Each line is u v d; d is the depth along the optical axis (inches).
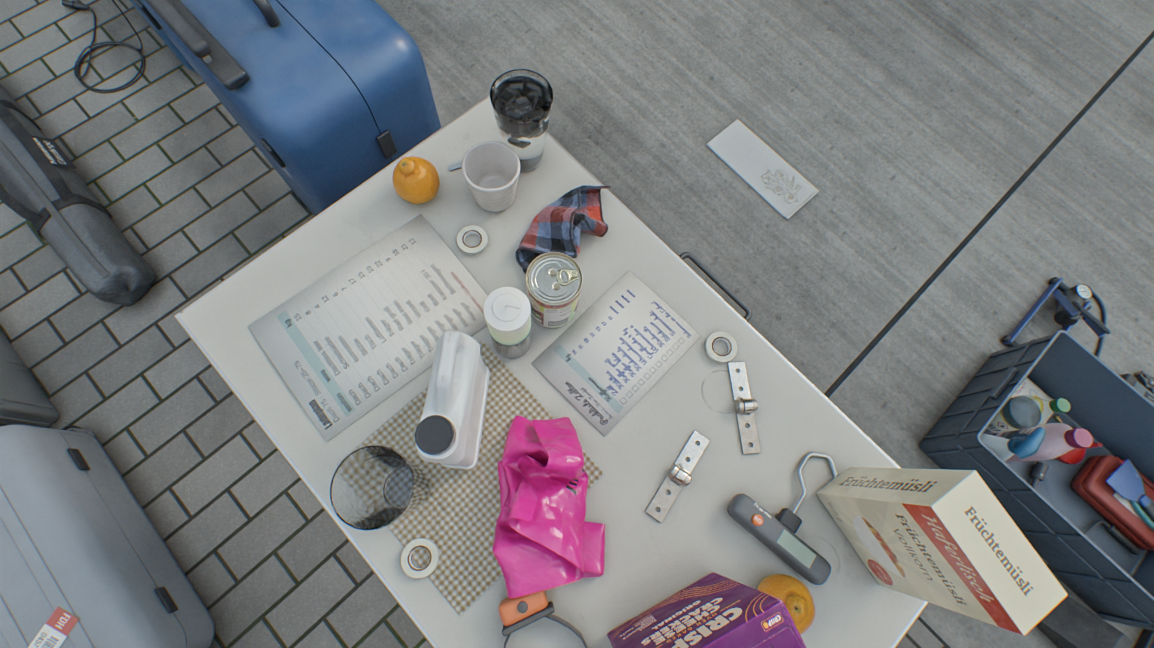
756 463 30.10
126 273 55.25
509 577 25.92
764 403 31.16
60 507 43.49
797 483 29.90
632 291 32.67
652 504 28.98
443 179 34.34
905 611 28.24
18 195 56.35
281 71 32.73
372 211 33.38
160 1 31.27
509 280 32.53
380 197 33.70
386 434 29.36
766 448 30.38
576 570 26.63
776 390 31.43
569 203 33.06
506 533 27.04
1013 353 58.52
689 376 31.38
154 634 42.02
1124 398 54.33
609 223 34.08
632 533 28.62
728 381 31.43
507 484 28.47
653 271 33.26
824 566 27.52
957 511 21.26
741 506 28.16
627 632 25.16
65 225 54.96
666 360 31.51
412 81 35.77
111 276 54.36
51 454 46.00
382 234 32.96
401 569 27.46
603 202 34.51
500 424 29.86
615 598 27.63
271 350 30.31
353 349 30.59
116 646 40.42
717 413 30.82
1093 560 49.82
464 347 23.92
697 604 24.07
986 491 21.58
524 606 25.88
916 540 23.30
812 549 27.93
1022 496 51.33
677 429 30.41
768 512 28.42
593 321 31.96
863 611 28.12
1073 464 59.21
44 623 40.60
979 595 21.45
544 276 28.29
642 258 33.48
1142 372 62.23
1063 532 50.36
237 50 33.01
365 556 27.58
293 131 32.60
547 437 27.41
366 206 33.46
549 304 27.65
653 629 23.67
